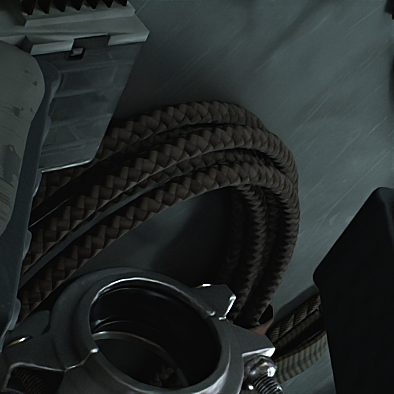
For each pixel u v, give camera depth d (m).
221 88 0.458
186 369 0.523
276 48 0.462
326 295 0.133
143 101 0.431
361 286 0.126
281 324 0.686
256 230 0.524
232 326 0.520
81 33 0.318
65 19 0.317
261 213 0.511
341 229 0.644
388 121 0.578
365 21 0.490
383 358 0.119
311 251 0.641
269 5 0.435
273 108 0.496
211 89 0.454
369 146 0.586
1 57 0.108
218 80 0.453
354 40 0.496
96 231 0.413
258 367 0.517
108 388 0.460
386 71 0.536
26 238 0.097
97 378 0.460
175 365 0.529
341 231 0.646
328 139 0.551
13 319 0.091
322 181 0.582
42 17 0.311
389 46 0.520
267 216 0.519
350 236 0.132
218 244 0.561
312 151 0.550
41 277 0.411
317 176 0.574
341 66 0.506
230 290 0.540
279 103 0.496
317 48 0.482
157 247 0.524
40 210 0.412
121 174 0.405
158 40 0.408
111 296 0.499
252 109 0.486
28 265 0.399
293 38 0.464
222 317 0.520
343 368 0.125
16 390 0.465
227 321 0.521
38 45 0.306
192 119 0.435
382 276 0.124
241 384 0.498
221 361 0.490
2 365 0.454
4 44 0.111
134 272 0.502
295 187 0.511
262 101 0.486
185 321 0.514
